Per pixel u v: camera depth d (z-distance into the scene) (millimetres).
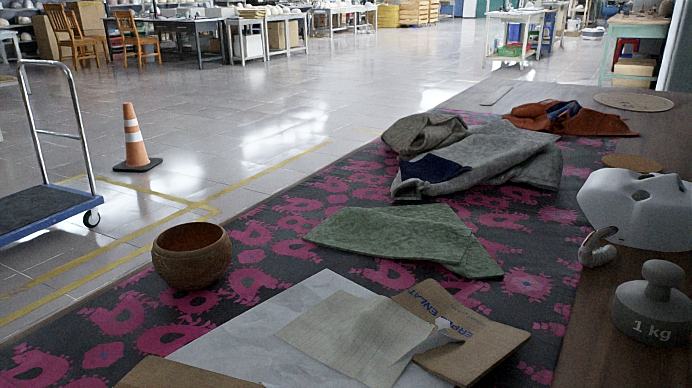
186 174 3401
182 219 2735
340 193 812
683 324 449
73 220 2742
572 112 1147
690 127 1156
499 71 7280
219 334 483
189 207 2881
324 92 6001
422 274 580
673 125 1175
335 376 429
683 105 1364
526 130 1132
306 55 9318
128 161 3506
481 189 819
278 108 5233
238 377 429
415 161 869
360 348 457
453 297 523
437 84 6388
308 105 5349
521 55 7543
